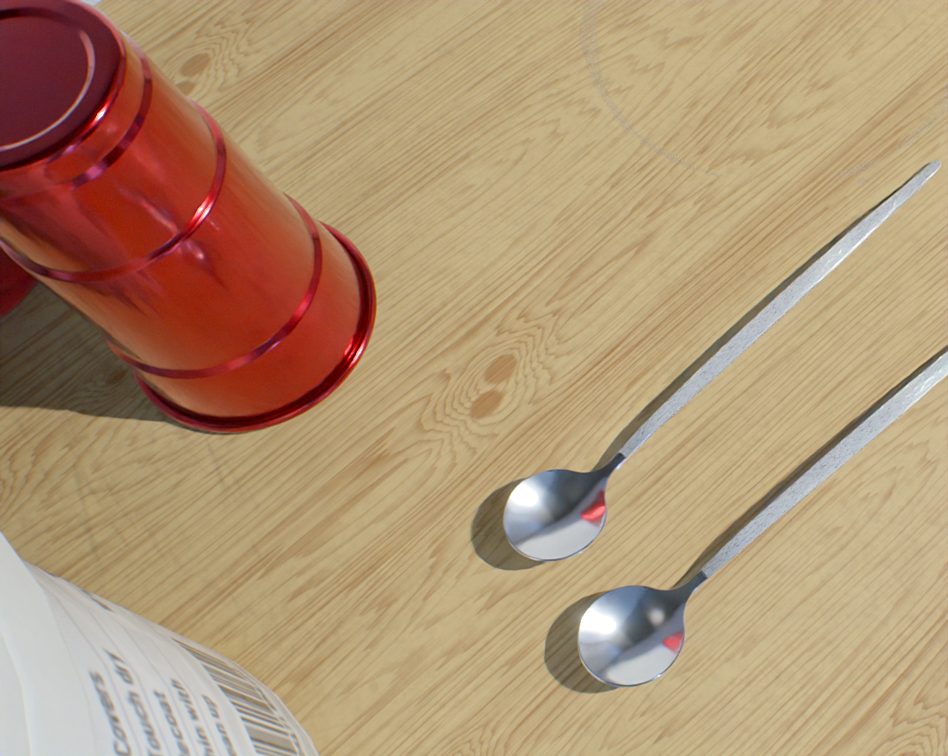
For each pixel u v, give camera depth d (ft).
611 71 1.375
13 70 0.855
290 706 1.087
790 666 1.093
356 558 1.143
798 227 1.284
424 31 1.405
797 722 1.072
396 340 1.238
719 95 1.358
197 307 1.015
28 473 1.186
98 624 0.762
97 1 1.541
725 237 1.281
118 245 0.918
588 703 1.083
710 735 1.069
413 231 1.292
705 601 1.119
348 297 1.200
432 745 1.070
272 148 1.341
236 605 1.127
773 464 1.174
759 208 1.295
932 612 1.110
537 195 1.308
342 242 1.272
